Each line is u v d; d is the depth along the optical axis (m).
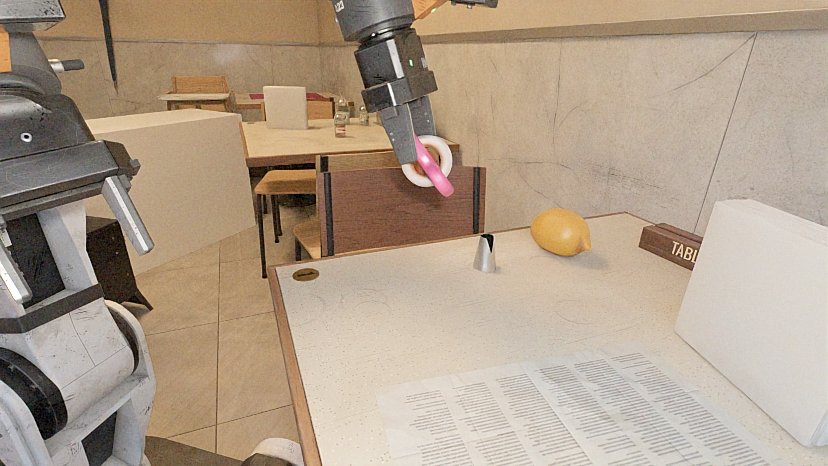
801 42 0.576
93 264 1.509
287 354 0.437
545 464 0.323
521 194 1.210
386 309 0.517
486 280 0.589
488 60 1.274
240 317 1.763
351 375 0.410
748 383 0.388
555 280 0.592
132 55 3.056
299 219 2.800
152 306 1.822
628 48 0.827
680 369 0.427
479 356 0.440
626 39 0.828
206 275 2.082
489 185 1.361
